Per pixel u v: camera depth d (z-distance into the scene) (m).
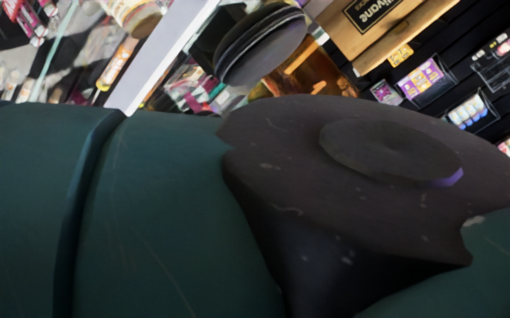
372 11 0.411
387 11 0.404
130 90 0.284
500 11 1.550
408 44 1.799
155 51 0.259
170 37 0.249
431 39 1.742
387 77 1.910
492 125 1.744
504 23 1.560
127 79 0.281
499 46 1.455
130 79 0.280
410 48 1.725
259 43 0.279
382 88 1.883
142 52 0.265
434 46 1.747
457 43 1.692
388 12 0.404
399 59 1.720
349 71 1.842
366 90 1.986
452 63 1.735
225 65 0.291
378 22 0.412
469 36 1.655
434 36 1.732
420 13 0.390
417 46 1.782
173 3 0.239
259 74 0.312
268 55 0.287
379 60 0.426
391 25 0.407
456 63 1.741
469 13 1.618
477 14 1.603
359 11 0.416
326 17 0.435
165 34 0.250
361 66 0.437
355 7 0.417
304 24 0.300
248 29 0.280
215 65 0.299
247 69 0.291
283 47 0.291
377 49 0.423
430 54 1.769
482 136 1.785
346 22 0.427
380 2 0.404
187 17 0.238
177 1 0.237
